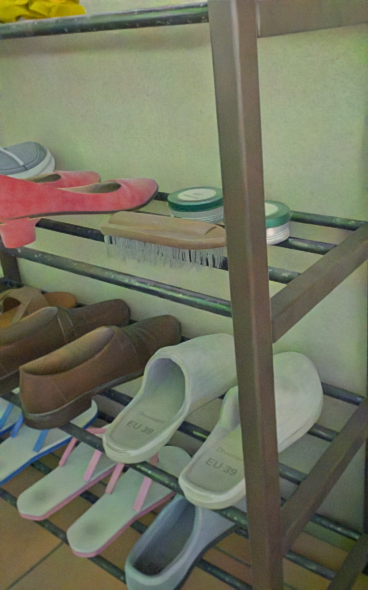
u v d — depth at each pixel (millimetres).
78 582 835
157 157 826
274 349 810
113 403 1108
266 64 672
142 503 833
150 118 809
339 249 557
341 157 652
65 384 687
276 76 669
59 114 925
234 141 375
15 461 947
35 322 853
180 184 816
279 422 610
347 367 744
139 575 686
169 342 815
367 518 769
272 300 468
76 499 996
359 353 725
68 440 1003
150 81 787
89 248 994
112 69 823
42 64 910
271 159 710
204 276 847
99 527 806
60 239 1037
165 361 741
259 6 364
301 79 651
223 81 365
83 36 836
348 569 728
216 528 776
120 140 860
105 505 845
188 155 789
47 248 1071
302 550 862
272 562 506
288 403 620
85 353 777
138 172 860
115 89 832
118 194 702
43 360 725
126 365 755
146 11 415
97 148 897
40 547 901
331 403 780
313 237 710
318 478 585
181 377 746
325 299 730
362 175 644
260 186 397
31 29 494
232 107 367
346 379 751
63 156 954
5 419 1035
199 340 753
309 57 637
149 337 796
